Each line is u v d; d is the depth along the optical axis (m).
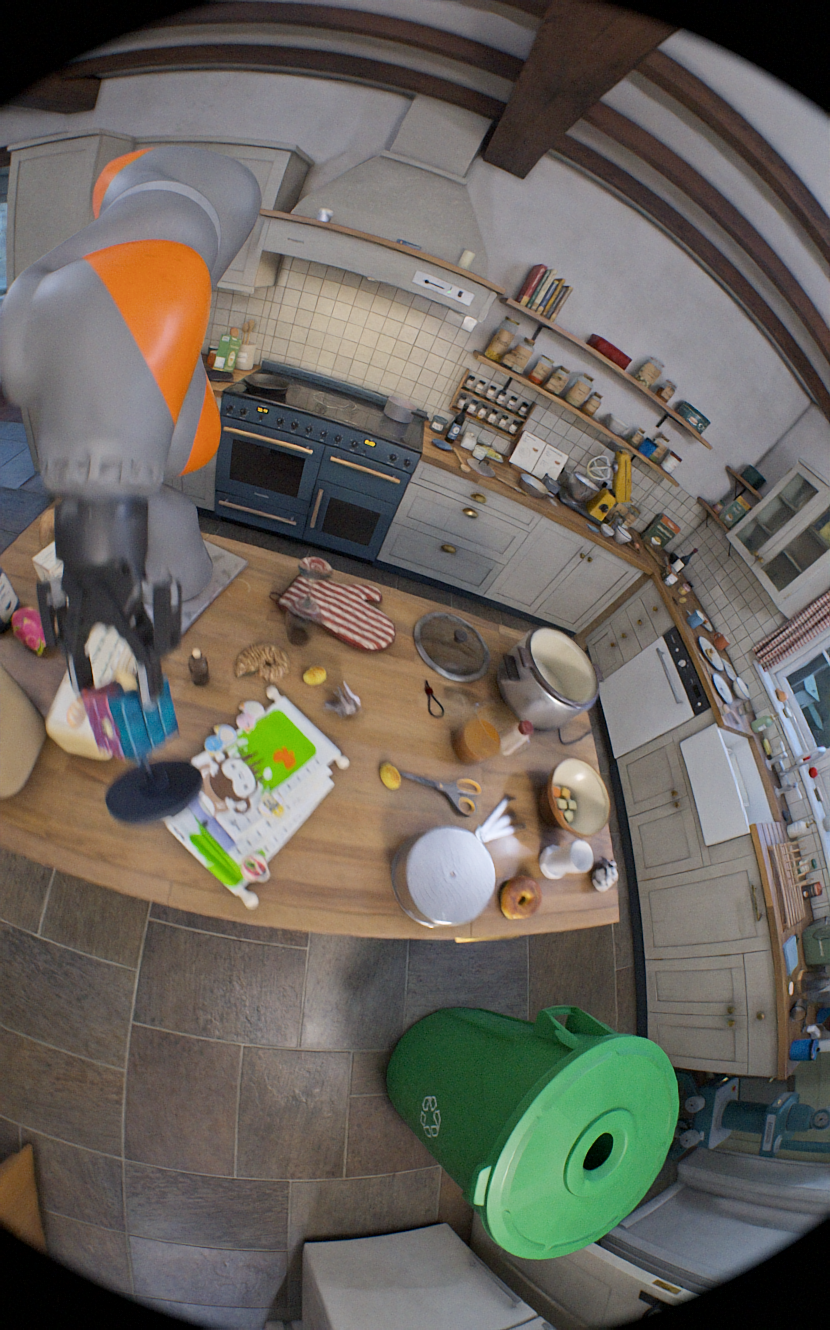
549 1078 0.538
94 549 0.202
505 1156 0.394
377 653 0.945
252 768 0.665
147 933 0.999
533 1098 0.498
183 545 0.707
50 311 0.109
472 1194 0.332
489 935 0.654
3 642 0.559
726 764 1.470
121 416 0.173
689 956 1.277
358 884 0.631
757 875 1.149
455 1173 0.460
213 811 0.586
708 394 1.678
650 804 1.875
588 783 0.887
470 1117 0.562
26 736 0.444
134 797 0.299
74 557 0.197
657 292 1.270
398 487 1.946
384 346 1.754
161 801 0.301
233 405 1.550
